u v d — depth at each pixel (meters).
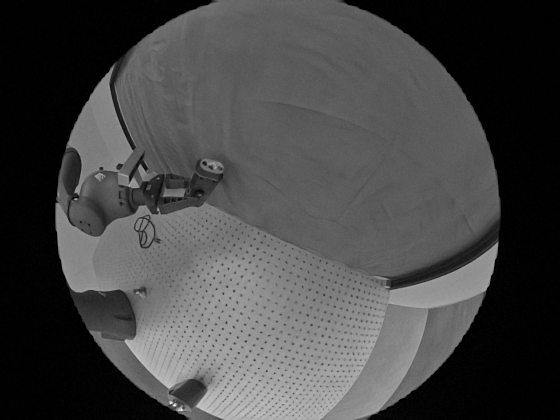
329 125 0.120
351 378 0.148
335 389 0.127
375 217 0.189
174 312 0.259
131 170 0.119
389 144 0.103
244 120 0.158
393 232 0.192
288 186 0.230
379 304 0.308
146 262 0.325
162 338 0.187
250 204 0.341
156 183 0.200
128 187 0.143
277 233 0.412
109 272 0.231
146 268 0.313
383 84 0.054
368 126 0.100
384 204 0.163
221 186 0.339
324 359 0.218
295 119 0.132
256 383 0.161
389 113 0.076
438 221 0.110
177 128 0.210
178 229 0.418
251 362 0.211
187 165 0.326
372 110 0.083
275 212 0.322
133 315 0.184
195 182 0.203
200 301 0.299
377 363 0.476
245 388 0.141
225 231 0.433
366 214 0.201
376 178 0.146
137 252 0.335
